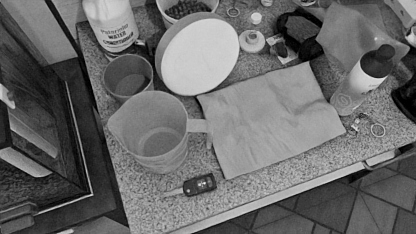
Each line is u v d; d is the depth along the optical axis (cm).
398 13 83.2
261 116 72.6
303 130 71.6
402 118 73.6
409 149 107.8
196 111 74.2
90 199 78.7
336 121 70.8
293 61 79.1
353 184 154.5
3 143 45.5
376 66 57.2
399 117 73.7
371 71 57.8
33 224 76.5
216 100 70.9
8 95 49.3
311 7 85.1
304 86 74.5
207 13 63.8
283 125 71.8
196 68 68.5
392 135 72.1
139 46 73.0
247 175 68.8
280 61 79.1
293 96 74.7
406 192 153.1
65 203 77.8
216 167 69.4
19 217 68.9
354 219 148.6
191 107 74.5
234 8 84.7
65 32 84.6
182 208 66.2
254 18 72.6
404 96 73.3
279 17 80.9
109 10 63.3
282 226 147.4
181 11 81.0
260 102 73.7
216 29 65.0
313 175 68.8
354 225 147.6
